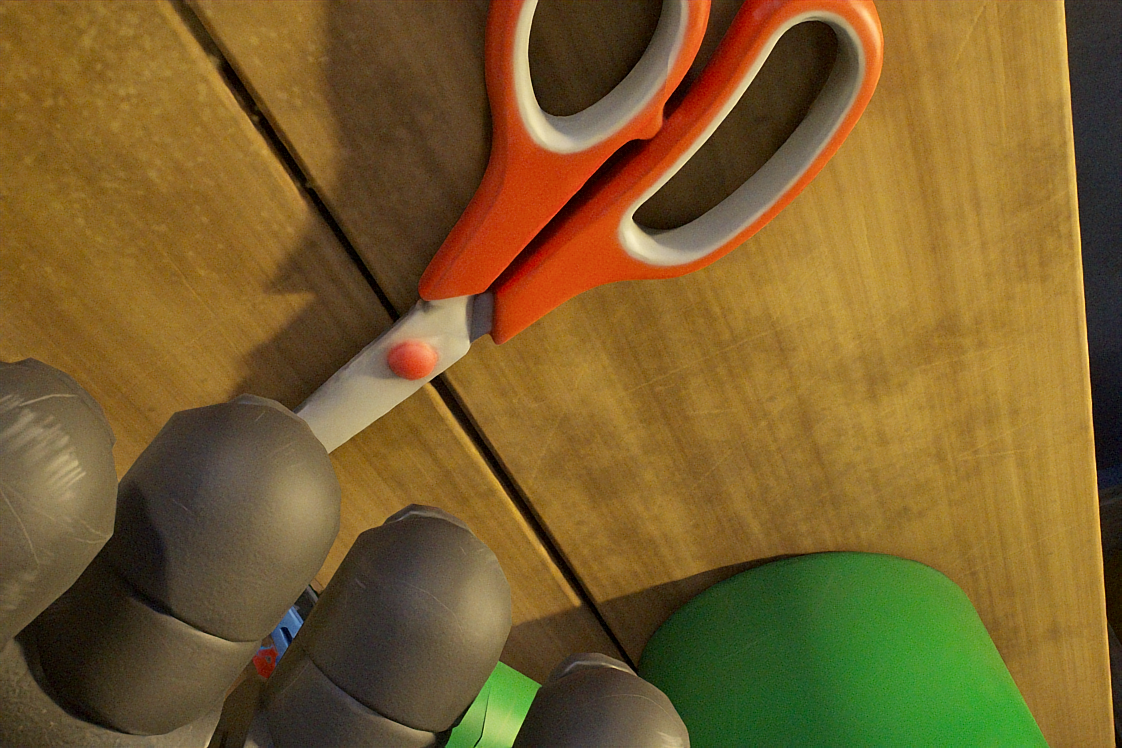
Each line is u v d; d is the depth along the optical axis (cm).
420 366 23.9
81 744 8.8
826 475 29.6
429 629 10.5
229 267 23.1
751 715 28.5
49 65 19.7
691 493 29.6
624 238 22.1
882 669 28.3
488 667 11.0
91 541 7.0
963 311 25.9
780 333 25.9
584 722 10.9
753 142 22.2
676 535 30.8
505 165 20.7
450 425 27.0
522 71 19.4
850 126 20.7
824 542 31.7
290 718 10.6
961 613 31.2
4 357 24.2
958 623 30.6
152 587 8.8
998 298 25.7
